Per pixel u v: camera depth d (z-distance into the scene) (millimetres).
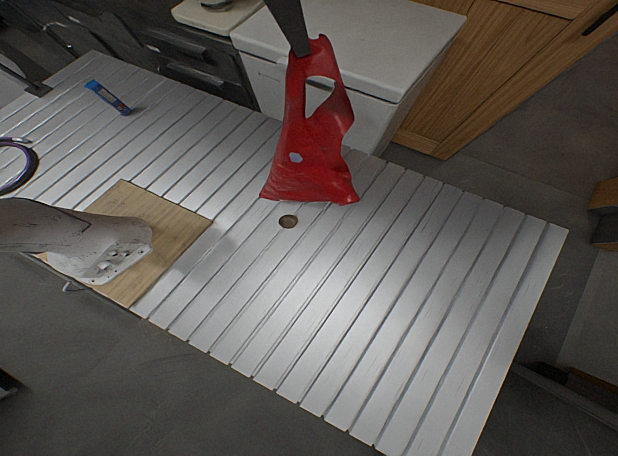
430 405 438
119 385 1072
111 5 762
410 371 453
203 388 1067
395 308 491
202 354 1112
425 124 1237
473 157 1465
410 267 519
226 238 542
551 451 443
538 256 526
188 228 536
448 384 446
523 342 1124
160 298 499
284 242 539
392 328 479
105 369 1094
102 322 1160
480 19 724
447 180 1413
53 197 578
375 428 424
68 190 585
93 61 731
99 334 1142
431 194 577
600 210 1299
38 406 1047
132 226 493
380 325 487
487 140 1507
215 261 525
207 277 513
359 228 549
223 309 492
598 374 1080
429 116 1174
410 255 528
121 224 470
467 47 812
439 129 1227
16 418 1033
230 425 1022
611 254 1262
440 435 421
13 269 1247
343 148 622
